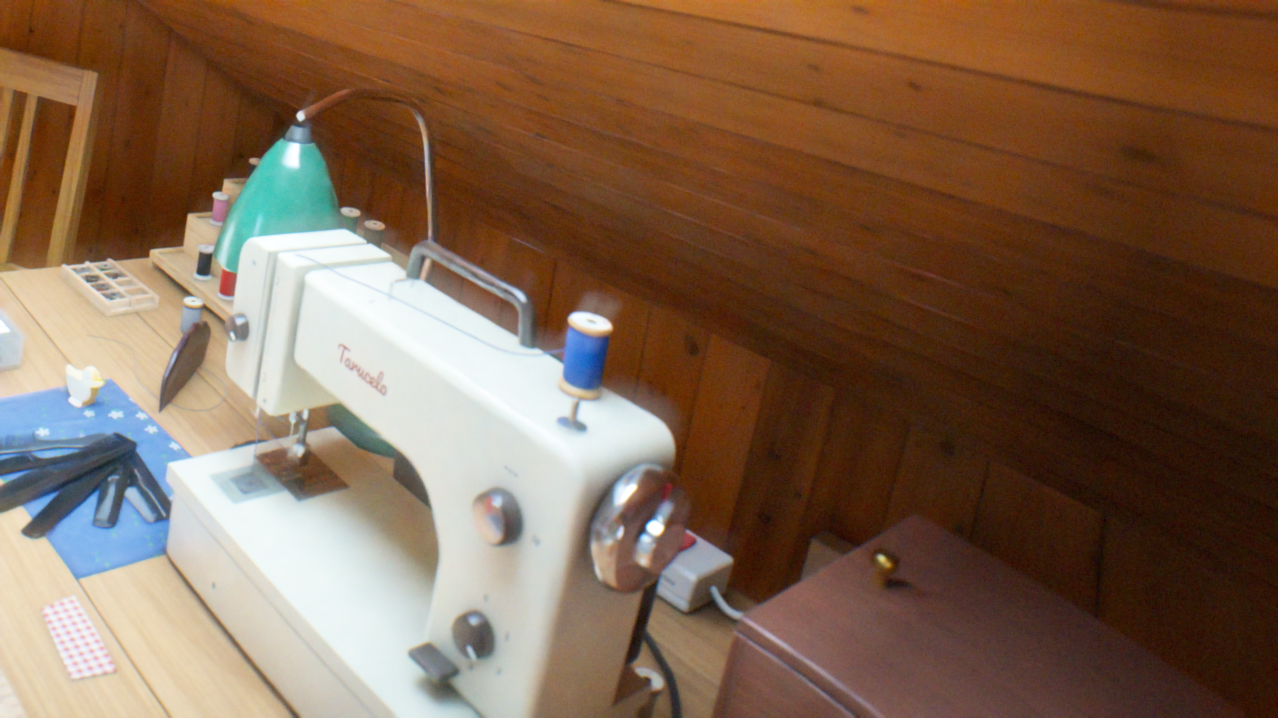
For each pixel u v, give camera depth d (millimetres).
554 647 548
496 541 562
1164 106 477
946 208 727
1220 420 758
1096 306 708
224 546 742
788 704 534
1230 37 416
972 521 1279
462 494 605
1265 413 709
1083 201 598
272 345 772
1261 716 1120
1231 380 691
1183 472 899
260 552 721
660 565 535
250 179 931
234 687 684
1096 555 1182
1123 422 876
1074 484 1137
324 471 839
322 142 2503
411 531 772
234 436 1028
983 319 867
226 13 1777
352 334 702
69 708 640
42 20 2174
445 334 676
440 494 621
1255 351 639
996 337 884
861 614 574
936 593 605
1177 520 1032
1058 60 500
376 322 685
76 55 2230
